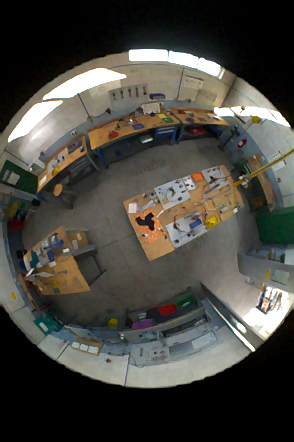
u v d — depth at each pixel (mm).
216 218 1381
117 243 2239
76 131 1340
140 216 1400
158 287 2143
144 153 2435
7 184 789
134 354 781
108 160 2243
